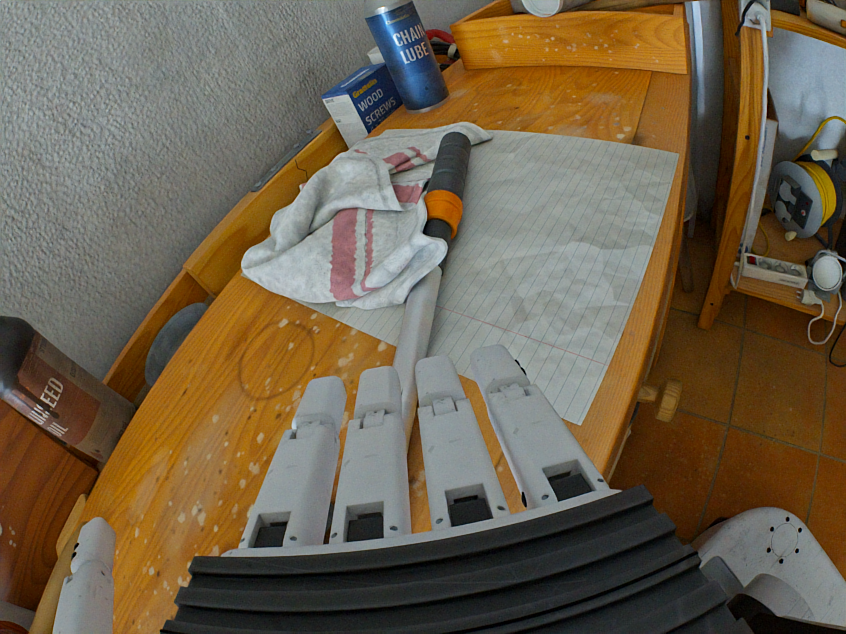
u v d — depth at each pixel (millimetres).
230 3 361
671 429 895
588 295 209
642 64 343
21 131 221
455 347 219
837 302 655
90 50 250
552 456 79
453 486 76
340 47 527
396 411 119
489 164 313
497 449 178
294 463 92
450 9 692
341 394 136
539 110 348
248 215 414
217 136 430
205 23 351
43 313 302
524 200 272
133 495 237
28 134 230
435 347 224
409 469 187
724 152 938
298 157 445
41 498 273
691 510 757
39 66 207
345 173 330
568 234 239
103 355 377
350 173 329
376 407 118
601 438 163
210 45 371
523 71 423
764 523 409
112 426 293
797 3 289
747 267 795
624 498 50
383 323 248
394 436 99
